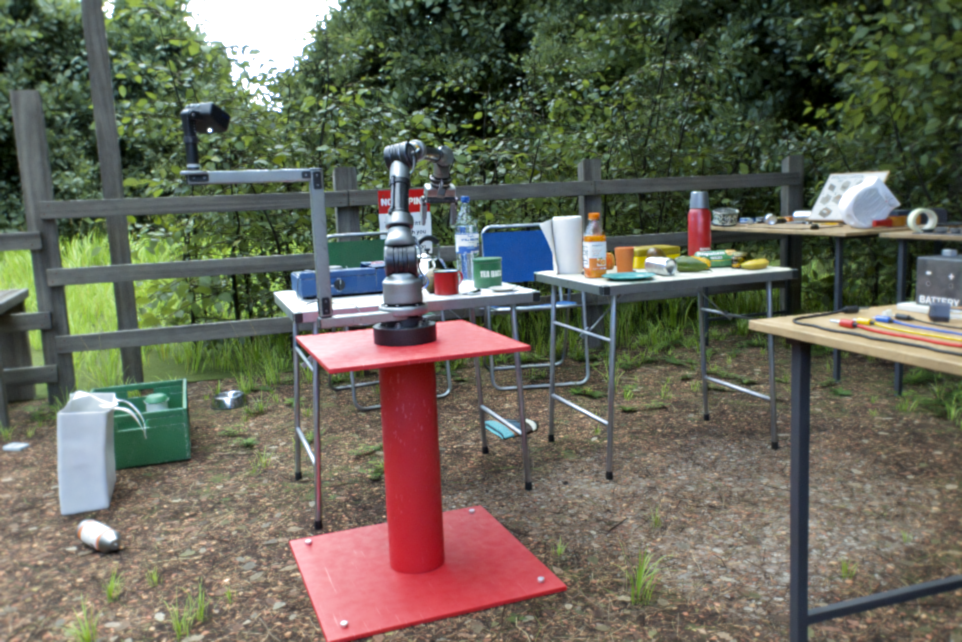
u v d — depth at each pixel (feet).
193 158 6.428
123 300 15.047
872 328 4.769
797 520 5.268
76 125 58.822
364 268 9.168
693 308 20.570
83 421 9.260
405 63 58.399
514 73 58.278
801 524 5.271
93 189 57.990
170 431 10.934
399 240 7.149
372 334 7.751
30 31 54.398
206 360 16.645
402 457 7.240
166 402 12.328
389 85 61.930
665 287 9.442
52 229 13.748
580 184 16.662
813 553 7.574
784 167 18.547
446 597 6.940
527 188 16.294
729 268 10.442
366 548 7.966
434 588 7.105
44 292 13.824
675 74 40.655
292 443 11.595
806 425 5.187
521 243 15.404
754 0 36.145
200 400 14.386
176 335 14.468
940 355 4.103
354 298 8.985
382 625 6.539
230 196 14.477
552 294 10.951
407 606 6.819
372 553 7.849
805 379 5.140
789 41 33.384
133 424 12.598
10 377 13.706
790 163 18.417
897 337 4.593
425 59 59.085
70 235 59.616
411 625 6.575
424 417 7.231
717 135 37.946
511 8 56.776
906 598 5.655
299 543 8.152
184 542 8.406
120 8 59.899
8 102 55.758
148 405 12.213
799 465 5.209
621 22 41.949
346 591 7.123
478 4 57.921
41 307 13.837
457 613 6.710
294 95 65.651
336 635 6.423
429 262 9.867
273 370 15.199
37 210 13.643
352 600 6.961
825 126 37.897
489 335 7.433
